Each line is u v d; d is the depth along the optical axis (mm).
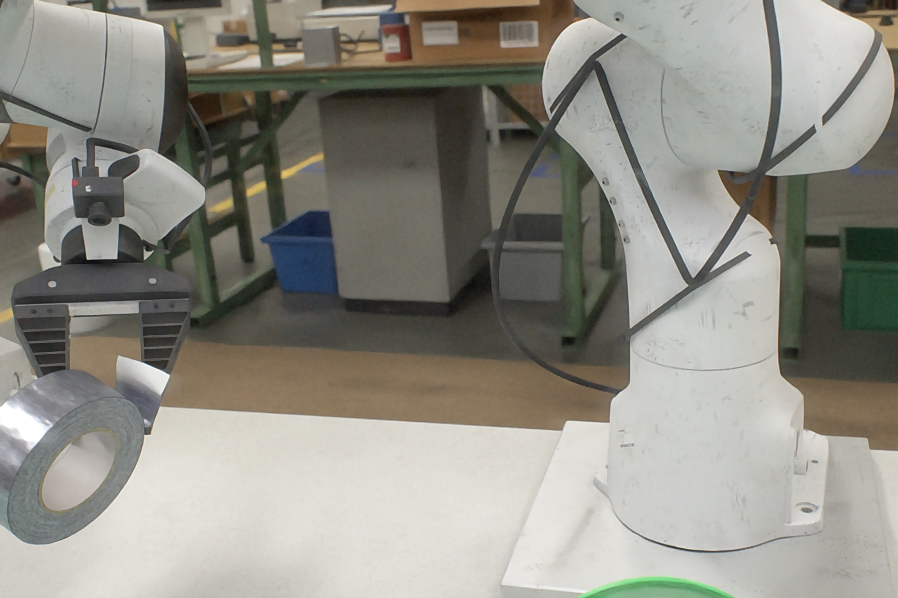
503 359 3184
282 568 844
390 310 3621
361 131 3420
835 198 4637
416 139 3370
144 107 833
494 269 840
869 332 3179
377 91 3505
